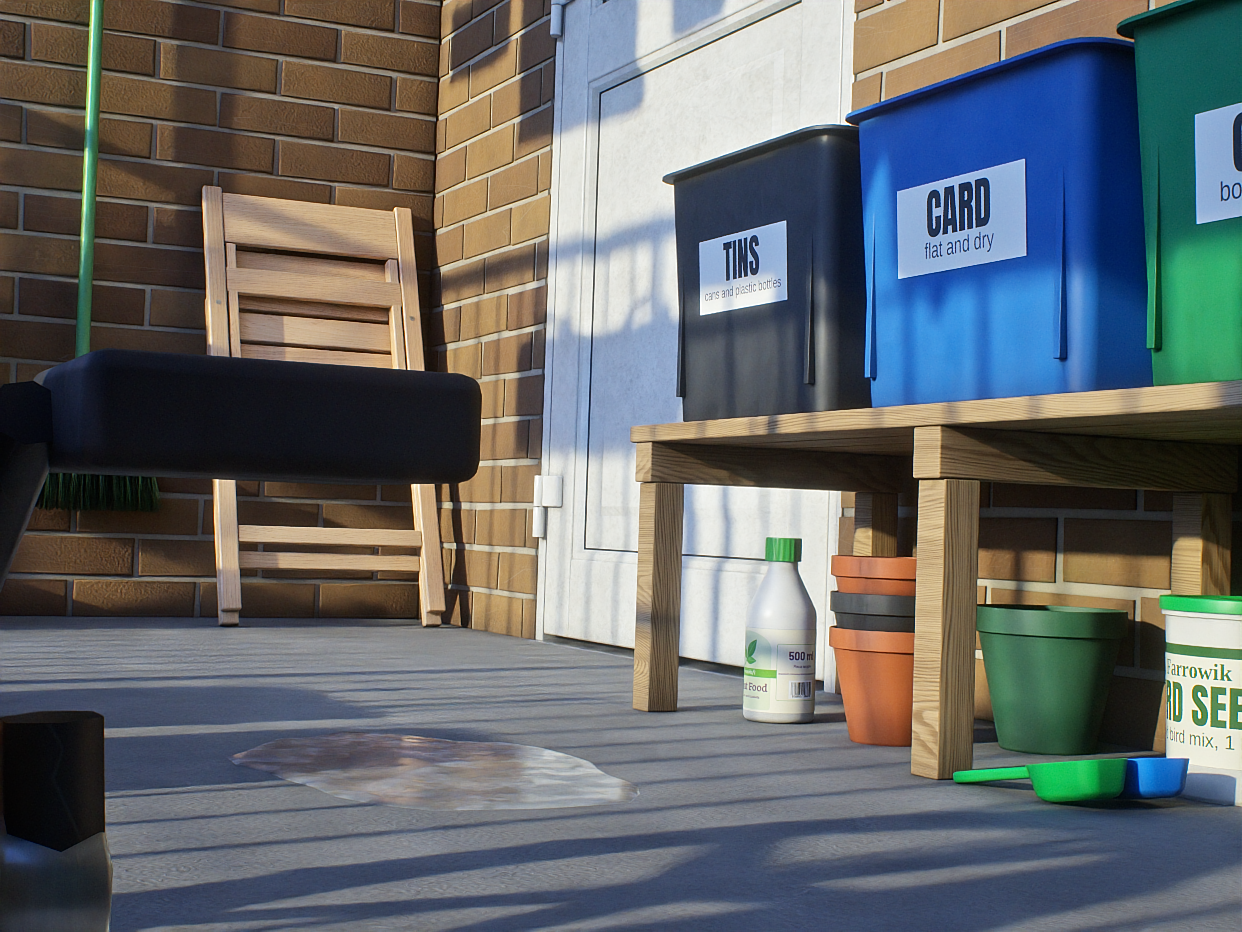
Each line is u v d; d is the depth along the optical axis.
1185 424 1.329
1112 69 1.344
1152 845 1.157
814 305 1.667
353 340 3.331
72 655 2.348
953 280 1.478
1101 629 1.606
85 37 3.205
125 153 3.233
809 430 1.606
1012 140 1.409
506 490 3.103
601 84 2.856
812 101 2.277
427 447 0.320
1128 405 1.241
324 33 3.401
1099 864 1.083
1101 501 1.760
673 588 1.892
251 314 3.259
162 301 3.258
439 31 3.505
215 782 1.291
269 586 3.336
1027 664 1.617
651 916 0.897
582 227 2.886
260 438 0.307
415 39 3.486
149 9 3.256
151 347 3.248
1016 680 1.626
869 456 2.005
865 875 1.023
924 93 1.500
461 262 3.356
